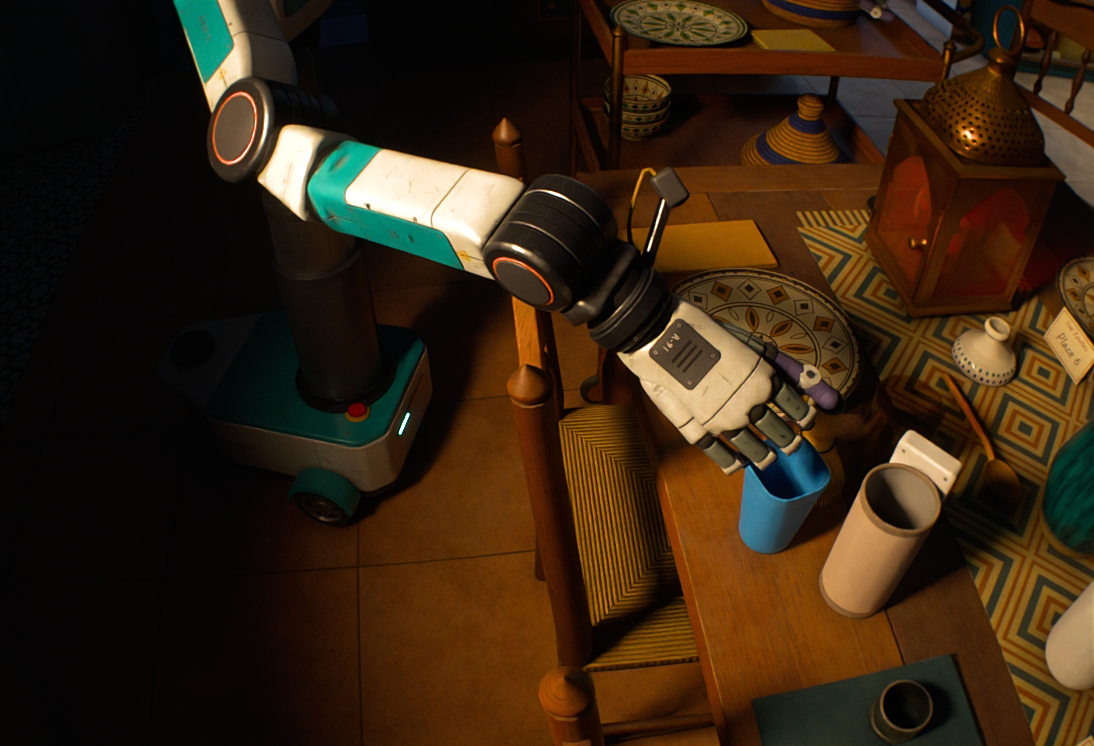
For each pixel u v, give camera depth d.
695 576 0.722
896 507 0.662
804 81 2.992
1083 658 0.578
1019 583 0.697
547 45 3.019
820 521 0.758
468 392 1.888
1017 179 0.799
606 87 1.627
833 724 0.613
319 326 1.416
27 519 1.631
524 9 2.841
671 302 0.578
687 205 1.101
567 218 0.541
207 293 2.140
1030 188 0.809
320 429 1.524
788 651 0.669
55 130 2.754
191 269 2.215
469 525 1.647
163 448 1.777
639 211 1.090
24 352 2.002
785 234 1.060
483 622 1.502
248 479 1.721
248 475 1.728
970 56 1.279
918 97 2.965
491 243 0.547
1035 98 1.711
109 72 2.781
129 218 2.410
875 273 1.006
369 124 2.735
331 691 1.401
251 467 1.658
